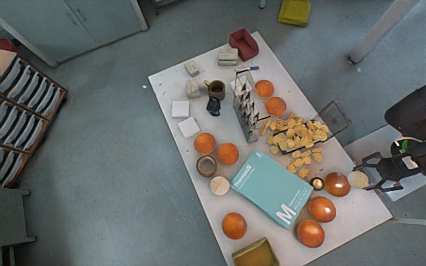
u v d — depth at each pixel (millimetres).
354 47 2119
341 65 2056
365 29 2187
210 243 1591
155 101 2055
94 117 2038
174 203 1710
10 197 1615
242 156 1041
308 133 960
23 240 1566
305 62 2096
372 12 2259
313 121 1038
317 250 880
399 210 1584
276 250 890
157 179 1787
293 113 1049
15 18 1734
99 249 1628
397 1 1500
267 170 948
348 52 2103
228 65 1232
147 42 2323
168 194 1738
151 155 1865
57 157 1918
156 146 1892
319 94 1963
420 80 1944
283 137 984
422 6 2242
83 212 1733
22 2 1662
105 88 2147
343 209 928
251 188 925
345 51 2109
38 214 1752
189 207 1692
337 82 1994
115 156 1884
